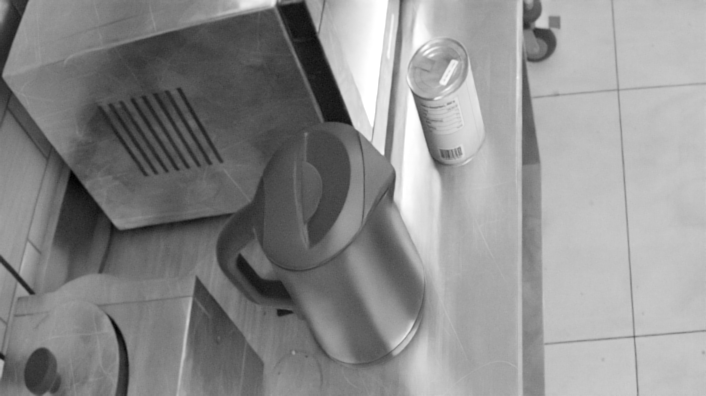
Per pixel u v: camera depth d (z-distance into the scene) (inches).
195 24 27.07
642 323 73.16
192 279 27.58
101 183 33.79
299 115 31.75
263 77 29.75
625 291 74.46
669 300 73.86
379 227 28.87
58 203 34.78
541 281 67.94
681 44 85.15
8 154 31.60
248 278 30.84
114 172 33.28
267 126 32.07
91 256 37.20
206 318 28.38
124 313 27.30
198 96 30.12
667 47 85.09
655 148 80.19
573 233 77.07
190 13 27.14
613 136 81.03
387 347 32.98
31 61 27.32
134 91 29.34
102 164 32.71
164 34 27.18
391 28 39.20
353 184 27.87
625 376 71.36
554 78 84.32
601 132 81.30
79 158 32.15
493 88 39.10
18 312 27.65
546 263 76.03
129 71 28.41
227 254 28.93
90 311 26.57
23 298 27.89
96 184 33.80
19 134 32.44
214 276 36.14
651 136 80.77
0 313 30.88
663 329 72.82
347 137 28.82
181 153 32.80
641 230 76.76
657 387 70.79
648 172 79.17
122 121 30.63
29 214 33.31
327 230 27.40
